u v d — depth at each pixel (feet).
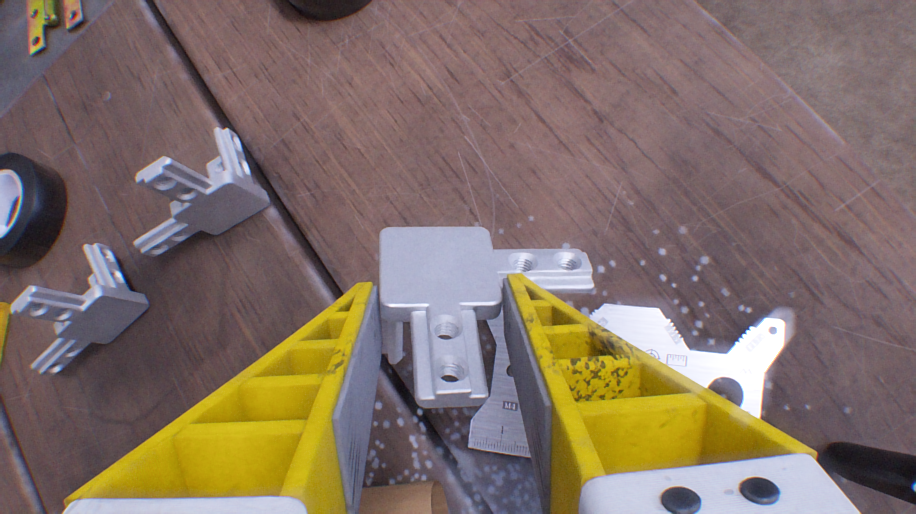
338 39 0.858
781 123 0.676
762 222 0.662
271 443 0.279
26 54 1.442
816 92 3.428
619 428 0.284
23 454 0.894
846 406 0.603
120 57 0.973
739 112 0.692
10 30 1.485
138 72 0.953
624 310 0.672
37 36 1.421
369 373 0.414
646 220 0.697
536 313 0.424
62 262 0.919
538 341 0.362
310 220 0.812
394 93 0.816
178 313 0.840
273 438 0.278
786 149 0.670
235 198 0.776
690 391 0.294
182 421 0.288
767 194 0.666
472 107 0.782
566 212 0.724
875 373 0.601
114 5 1.006
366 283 0.489
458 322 0.465
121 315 0.823
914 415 0.582
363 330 0.402
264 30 0.898
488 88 0.781
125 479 0.248
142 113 0.932
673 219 0.689
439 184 0.773
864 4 3.439
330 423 0.291
